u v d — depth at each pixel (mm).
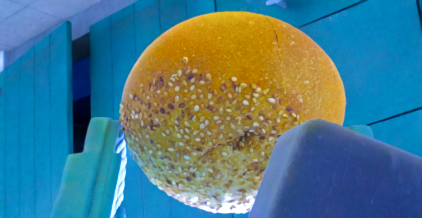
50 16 2374
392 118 1564
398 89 1567
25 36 2483
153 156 268
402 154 120
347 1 1690
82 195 244
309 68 256
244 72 249
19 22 2391
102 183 250
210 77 250
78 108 2653
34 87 2292
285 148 127
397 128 1551
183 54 253
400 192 119
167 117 257
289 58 253
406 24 1584
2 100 2445
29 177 2227
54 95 2188
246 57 250
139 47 2091
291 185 118
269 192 125
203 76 250
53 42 2244
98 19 2295
